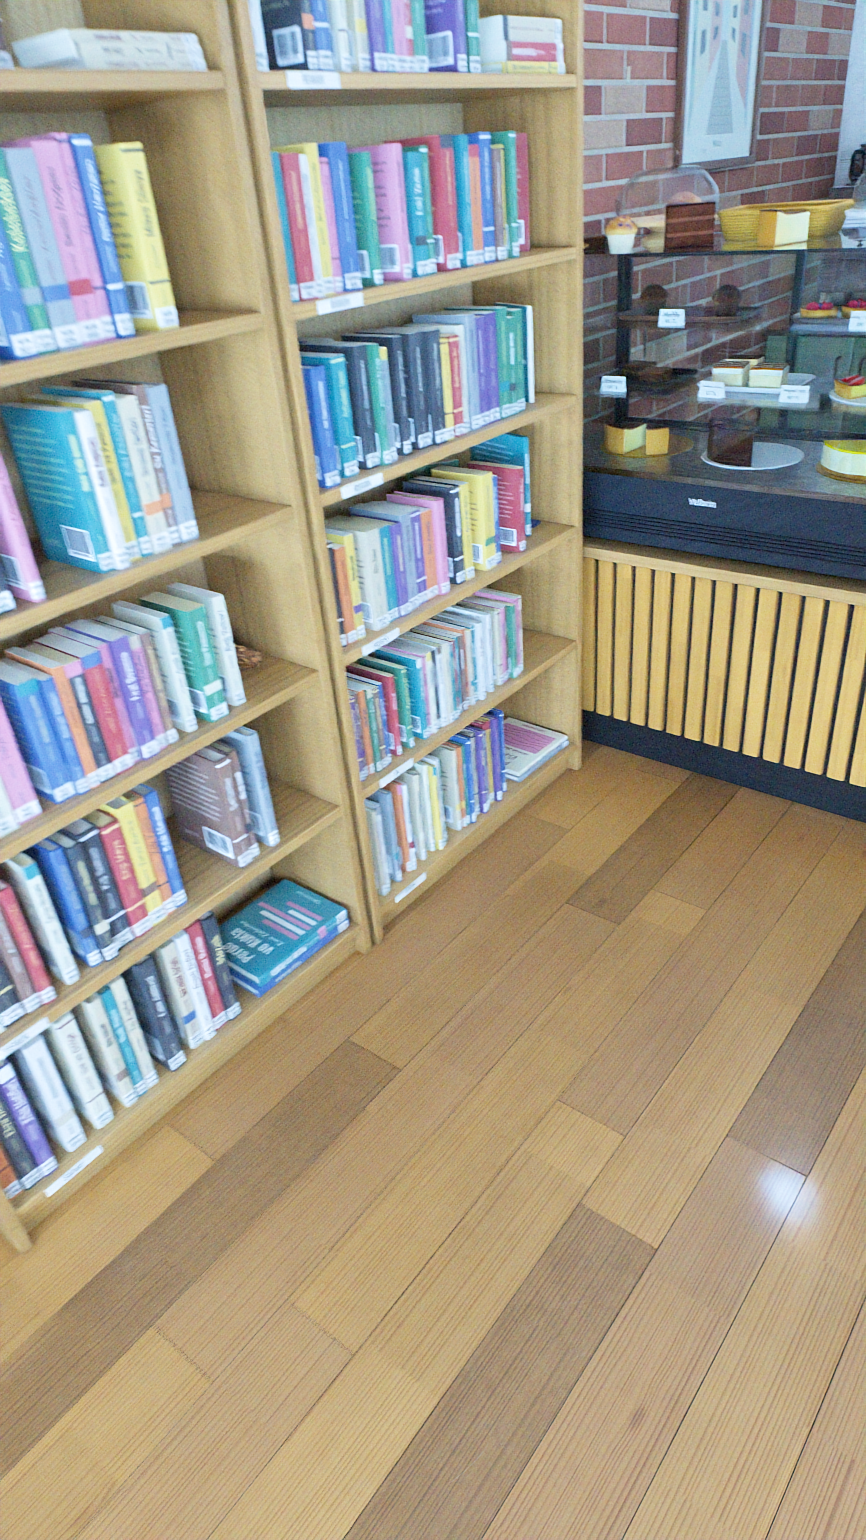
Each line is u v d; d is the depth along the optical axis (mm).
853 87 3587
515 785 2564
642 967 2082
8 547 1304
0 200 1155
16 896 1530
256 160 1396
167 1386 1428
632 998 2008
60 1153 1684
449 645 2130
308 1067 1920
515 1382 1395
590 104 2428
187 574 1849
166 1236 1633
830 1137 1694
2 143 1260
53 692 1398
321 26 1430
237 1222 1645
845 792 2447
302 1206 1661
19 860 1472
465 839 2389
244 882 1801
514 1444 1328
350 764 1948
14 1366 1470
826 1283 1480
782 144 3319
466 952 2165
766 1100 1770
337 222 1566
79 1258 1611
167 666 1573
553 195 2035
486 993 2053
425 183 1696
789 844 2404
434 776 2232
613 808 2595
